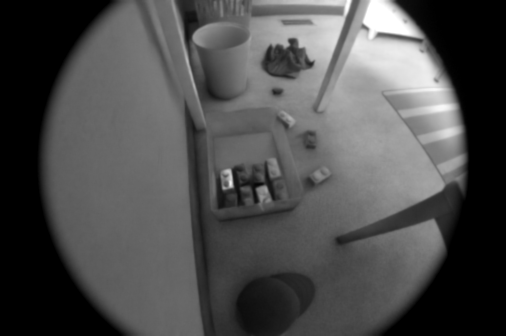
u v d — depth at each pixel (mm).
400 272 518
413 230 583
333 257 546
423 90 960
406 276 511
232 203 590
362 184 666
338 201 634
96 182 169
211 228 583
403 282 503
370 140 765
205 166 689
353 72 998
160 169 356
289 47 995
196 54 1044
